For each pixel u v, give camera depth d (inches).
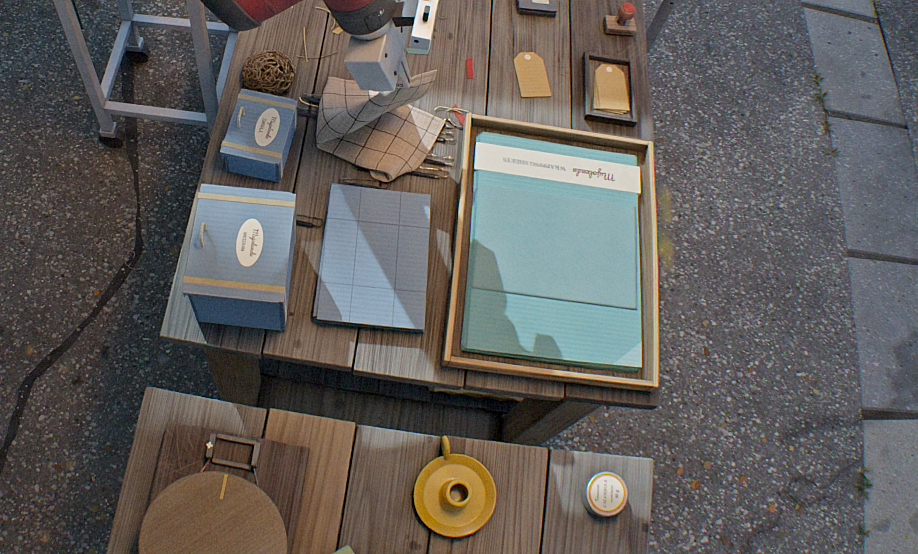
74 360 74.89
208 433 42.35
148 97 90.16
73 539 66.24
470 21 55.47
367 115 47.58
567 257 45.63
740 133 87.01
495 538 39.80
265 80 51.54
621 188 47.86
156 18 85.75
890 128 87.24
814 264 78.36
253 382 59.00
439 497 40.73
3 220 82.49
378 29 39.59
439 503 40.60
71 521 67.08
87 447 70.62
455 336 43.88
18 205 83.38
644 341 43.36
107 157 86.28
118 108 79.98
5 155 86.50
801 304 76.11
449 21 55.47
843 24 95.67
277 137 47.89
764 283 77.53
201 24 65.87
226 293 40.31
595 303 44.14
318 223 47.81
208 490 39.10
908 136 86.60
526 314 43.96
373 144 50.13
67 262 80.09
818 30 95.06
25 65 92.67
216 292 40.34
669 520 65.87
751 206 82.20
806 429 69.26
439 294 45.45
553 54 54.00
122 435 71.24
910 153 85.33
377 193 47.92
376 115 47.76
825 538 63.43
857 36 94.65
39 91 90.76
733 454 68.62
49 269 79.70
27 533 66.38
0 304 77.73
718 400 71.47
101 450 70.49
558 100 52.08
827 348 73.44
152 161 85.99
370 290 44.83
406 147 49.84
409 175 49.39
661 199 82.91
